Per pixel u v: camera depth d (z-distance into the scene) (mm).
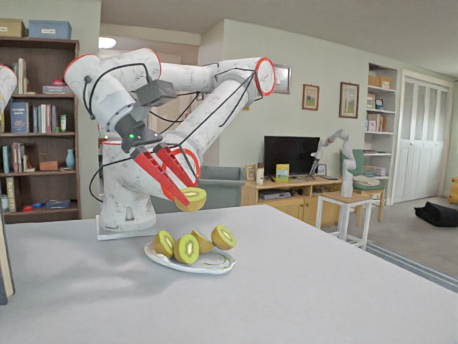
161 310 441
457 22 2458
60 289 469
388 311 446
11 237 658
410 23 2670
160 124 4832
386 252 2808
